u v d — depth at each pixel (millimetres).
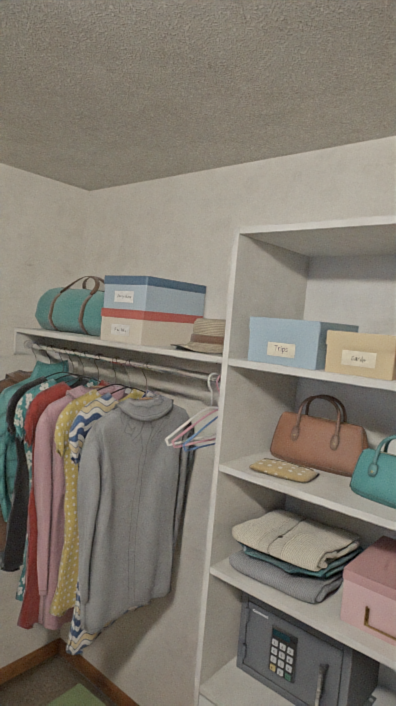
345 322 1529
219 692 1370
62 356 2395
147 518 1754
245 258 1333
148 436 1713
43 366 2052
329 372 1144
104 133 1613
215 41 1029
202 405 1928
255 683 1415
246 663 1453
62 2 940
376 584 1103
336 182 1559
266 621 1407
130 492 1701
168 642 2050
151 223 2119
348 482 1276
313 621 1155
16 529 1930
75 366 2461
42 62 1178
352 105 1268
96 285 2026
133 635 2194
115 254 2278
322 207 1591
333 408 1555
